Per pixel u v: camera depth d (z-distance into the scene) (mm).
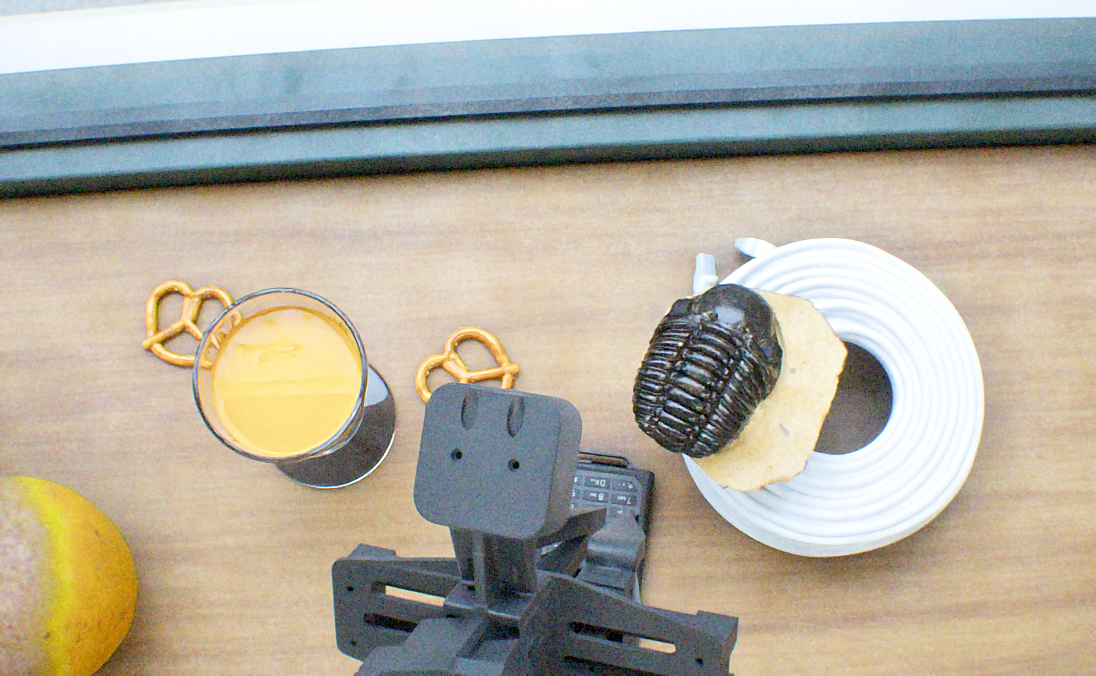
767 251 916
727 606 889
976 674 877
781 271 865
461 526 526
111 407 923
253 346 798
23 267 941
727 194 935
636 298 925
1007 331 913
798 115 916
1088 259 920
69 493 847
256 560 903
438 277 931
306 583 900
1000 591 885
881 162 935
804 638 884
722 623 573
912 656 880
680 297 924
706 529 898
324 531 905
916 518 843
